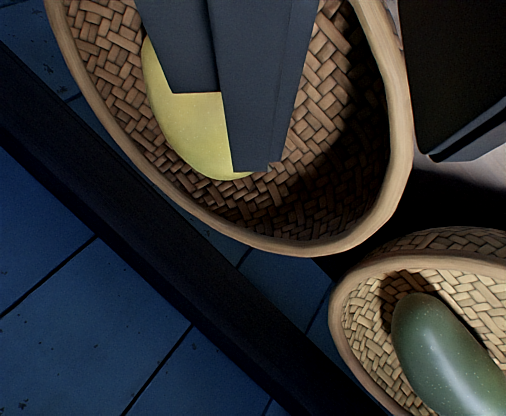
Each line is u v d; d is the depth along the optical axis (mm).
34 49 475
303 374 442
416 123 59
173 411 398
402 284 285
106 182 408
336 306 251
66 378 361
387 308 303
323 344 529
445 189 226
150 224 415
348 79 210
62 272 394
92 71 248
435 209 238
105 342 390
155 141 277
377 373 303
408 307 257
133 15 248
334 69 211
